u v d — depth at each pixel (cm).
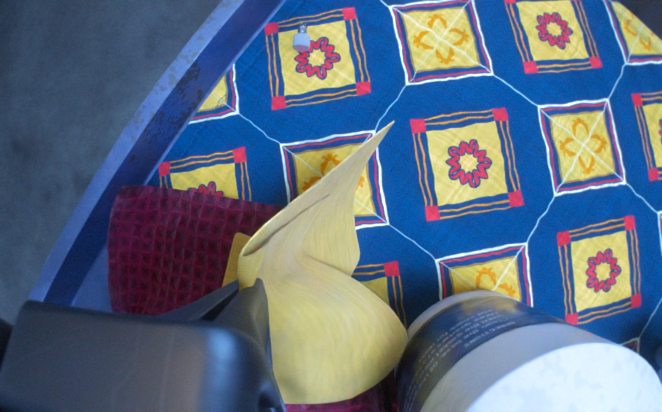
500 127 26.2
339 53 27.7
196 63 25.2
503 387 11.8
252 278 12.8
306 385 18.5
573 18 26.3
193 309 10.2
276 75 28.1
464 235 26.0
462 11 27.2
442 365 16.3
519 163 26.0
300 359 16.6
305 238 21.1
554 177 25.6
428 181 26.4
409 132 26.8
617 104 25.5
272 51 28.2
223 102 28.3
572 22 26.2
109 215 26.9
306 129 27.5
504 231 25.6
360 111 27.3
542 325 15.1
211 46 25.4
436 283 25.9
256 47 28.4
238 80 28.3
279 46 28.2
